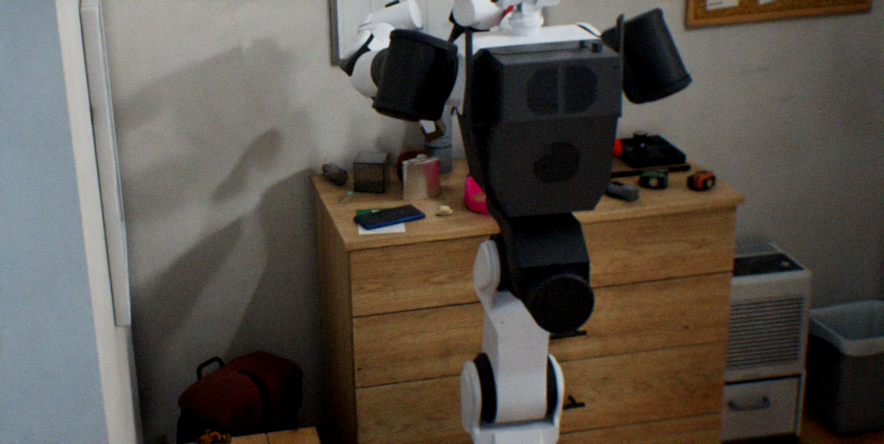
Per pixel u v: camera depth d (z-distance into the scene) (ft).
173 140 9.660
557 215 6.927
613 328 9.026
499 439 7.874
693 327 9.121
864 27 10.183
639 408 9.287
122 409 6.006
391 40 6.798
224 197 9.875
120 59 9.391
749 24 10.029
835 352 10.368
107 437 4.303
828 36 10.163
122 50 9.371
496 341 7.560
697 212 8.810
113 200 5.967
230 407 9.019
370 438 9.039
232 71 9.546
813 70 10.245
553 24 9.791
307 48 9.571
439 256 8.635
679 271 8.948
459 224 8.624
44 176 3.963
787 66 10.199
